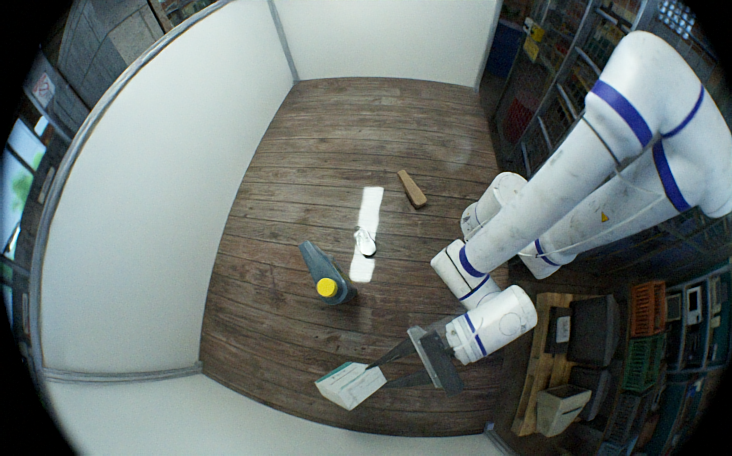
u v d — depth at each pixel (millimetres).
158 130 455
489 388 601
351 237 859
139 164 408
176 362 528
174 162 564
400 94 1188
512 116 1792
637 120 107
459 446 459
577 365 1022
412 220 874
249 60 811
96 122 199
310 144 1060
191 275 695
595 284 1394
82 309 172
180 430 238
